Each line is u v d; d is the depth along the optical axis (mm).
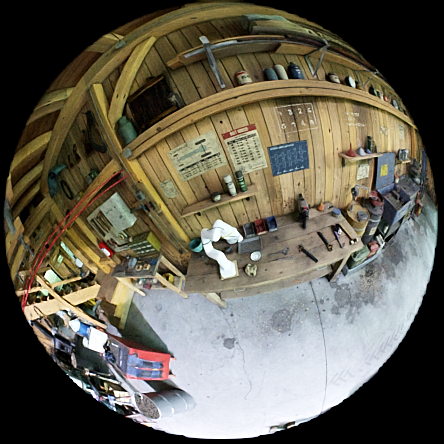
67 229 1702
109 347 762
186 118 815
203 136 1022
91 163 1074
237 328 1445
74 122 641
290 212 1500
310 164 1111
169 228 1488
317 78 510
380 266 936
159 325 1764
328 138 899
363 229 1017
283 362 854
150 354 948
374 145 630
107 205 1304
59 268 2361
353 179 1117
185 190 1366
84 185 1255
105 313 1996
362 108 502
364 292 912
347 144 875
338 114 698
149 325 1792
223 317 1637
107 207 1324
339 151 953
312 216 1315
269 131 966
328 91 505
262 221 1529
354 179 1113
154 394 423
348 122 709
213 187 1340
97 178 1082
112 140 848
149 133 867
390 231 889
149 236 1688
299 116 831
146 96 686
